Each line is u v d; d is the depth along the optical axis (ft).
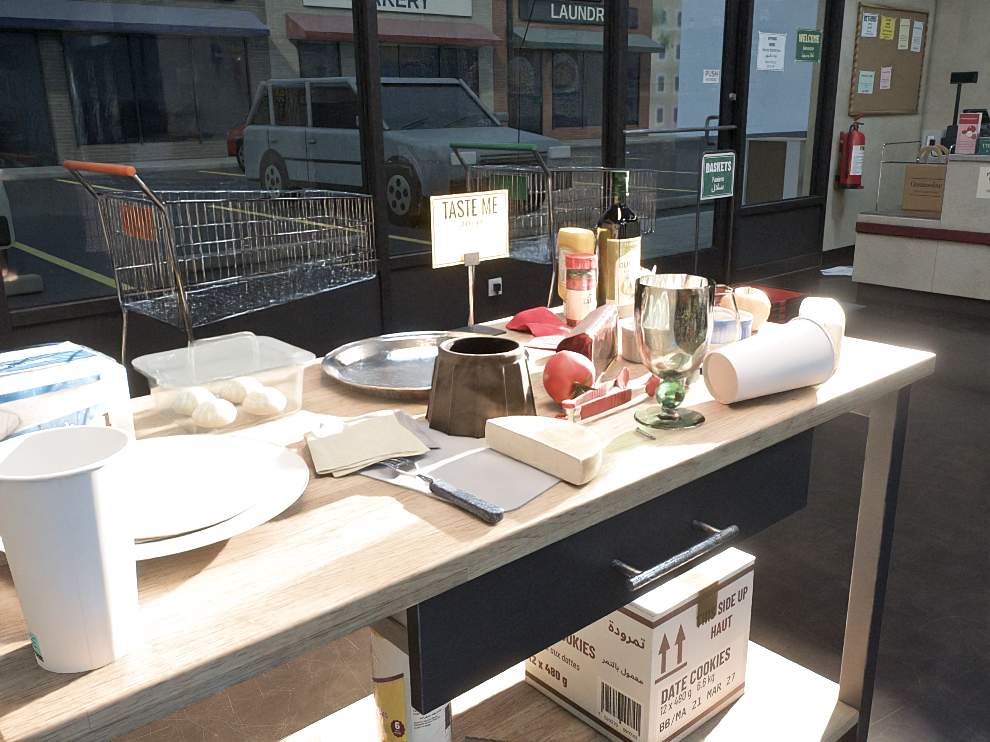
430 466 2.892
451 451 3.015
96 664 1.875
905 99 22.081
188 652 1.931
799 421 3.391
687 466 2.956
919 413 11.060
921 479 9.136
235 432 3.248
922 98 22.735
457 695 2.509
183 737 5.541
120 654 1.913
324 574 2.246
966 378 12.417
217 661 1.925
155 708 1.850
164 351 11.148
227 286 10.729
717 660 4.460
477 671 2.543
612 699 4.329
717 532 3.025
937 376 12.528
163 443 2.937
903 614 6.743
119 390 2.992
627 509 2.790
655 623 4.026
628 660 4.184
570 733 4.461
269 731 5.582
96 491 1.774
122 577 1.879
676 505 3.031
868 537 4.351
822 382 3.593
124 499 1.856
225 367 11.736
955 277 16.053
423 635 2.371
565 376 3.350
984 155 15.258
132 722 1.823
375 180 12.589
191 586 2.199
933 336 14.648
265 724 5.647
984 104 21.791
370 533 2.459
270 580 2.222
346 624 2.139
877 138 21.652
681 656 4.222
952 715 5.629
